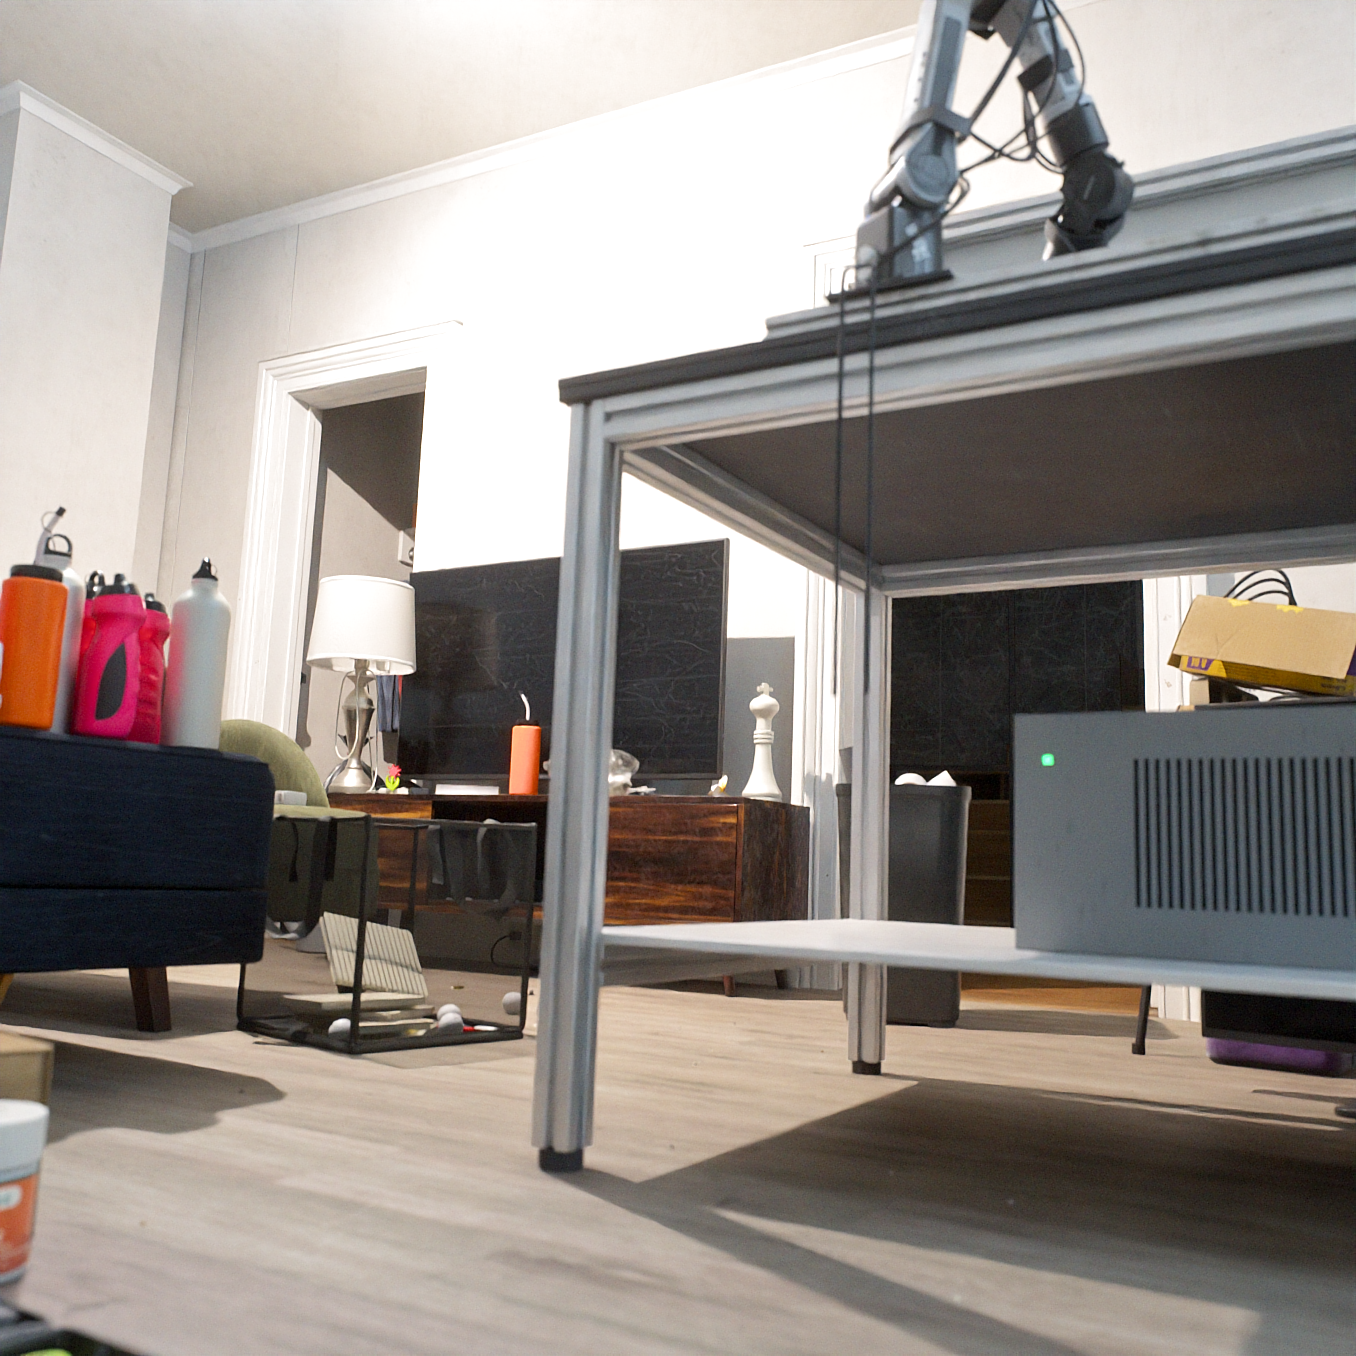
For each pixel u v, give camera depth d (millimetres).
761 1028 2541
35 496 4244
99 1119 1451
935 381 1210
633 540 4006
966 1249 1074
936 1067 2107
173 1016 2371
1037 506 1747
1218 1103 1861
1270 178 1937
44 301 4302
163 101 4284
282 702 4746
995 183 3607
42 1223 1045
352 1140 1395
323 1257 985
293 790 2761
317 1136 1408
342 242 4838
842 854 2768
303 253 4932
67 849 1577
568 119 4296
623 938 1342
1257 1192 1319
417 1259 990
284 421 4819
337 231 4860
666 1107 1660
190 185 4804
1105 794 1295
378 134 4429
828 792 3547
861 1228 1126
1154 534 1862
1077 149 1366
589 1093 1321
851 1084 1902
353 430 5398
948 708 7155
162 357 5108
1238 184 1957
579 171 4338
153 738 1872
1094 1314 924
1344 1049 1884
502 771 3835
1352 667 2279
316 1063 1901
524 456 4264
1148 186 1997
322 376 4751
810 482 1680
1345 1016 1889
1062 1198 1262
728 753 3735
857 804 2066
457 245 4554
